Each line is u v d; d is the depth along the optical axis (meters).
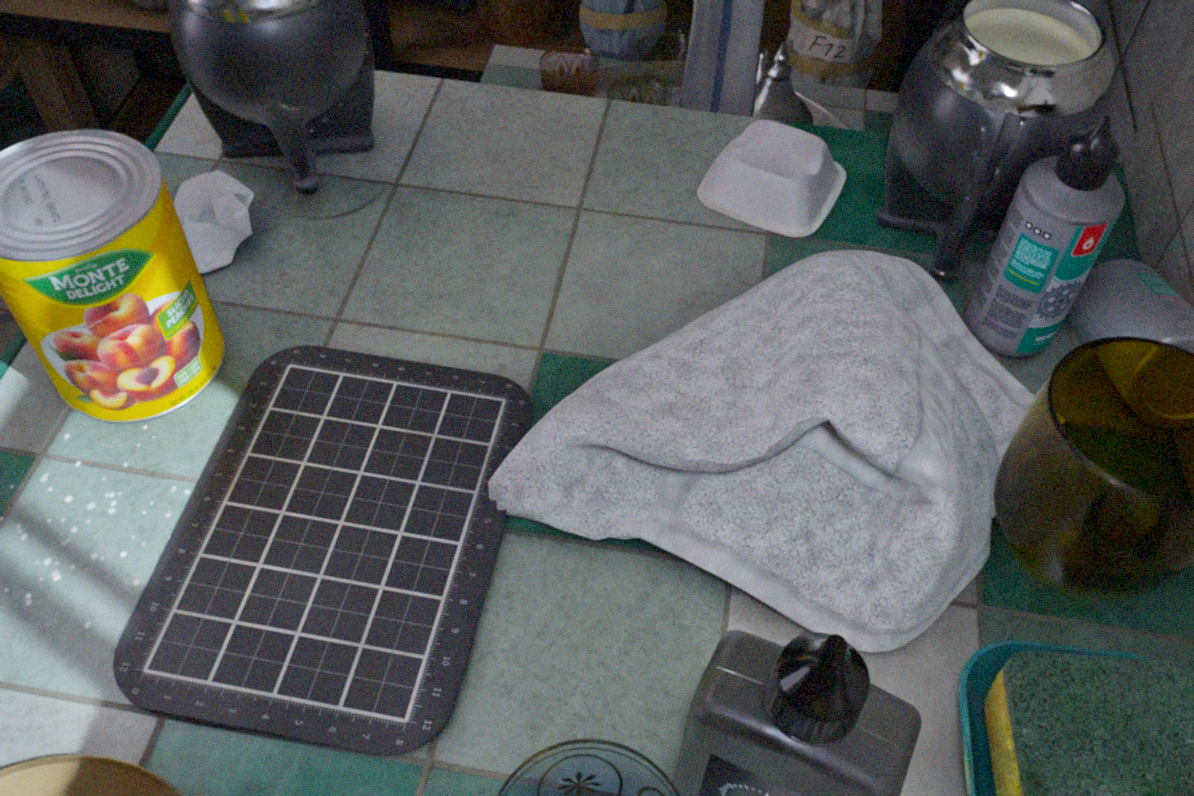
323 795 0.383
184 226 0.531
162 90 1.826
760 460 0.411
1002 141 0.471
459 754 0.393
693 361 0.457
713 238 0.562
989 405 0.487
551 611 0.429
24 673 0.408
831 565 0.425
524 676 0.412
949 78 0.475
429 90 0.634
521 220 0.567
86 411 0.480
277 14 0.495
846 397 0.393
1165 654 0.423
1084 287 0.501
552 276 0.543
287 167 0.589
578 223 0.567
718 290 0.539
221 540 0.442
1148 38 0.626
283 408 0.484
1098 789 0.343
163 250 0.435
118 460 0.469
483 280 0.540
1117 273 0.490
